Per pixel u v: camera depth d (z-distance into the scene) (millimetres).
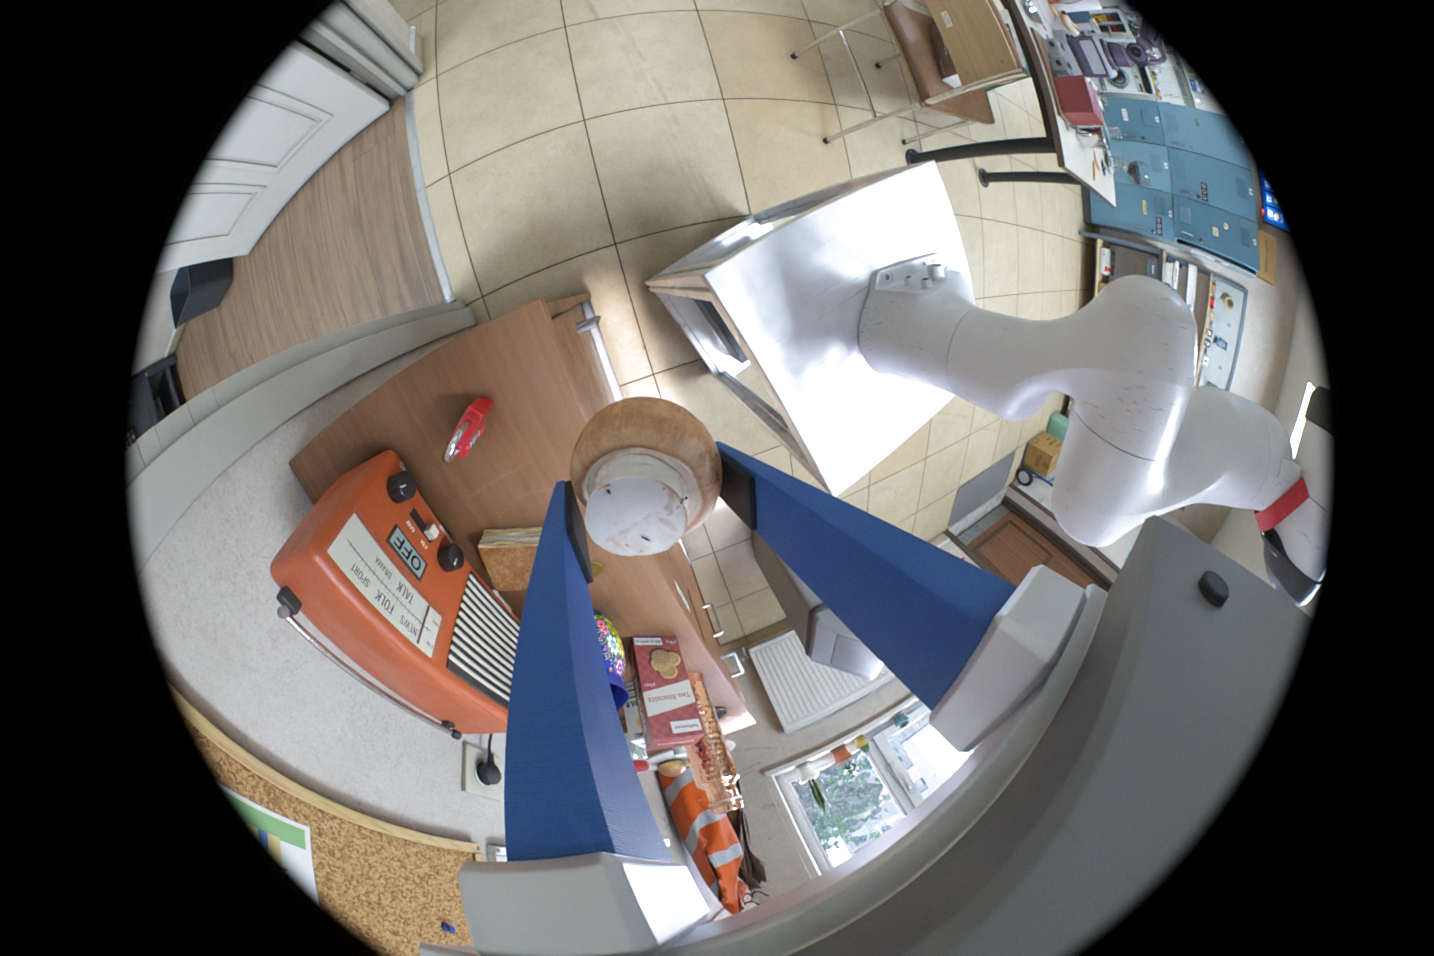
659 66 582
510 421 269
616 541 93
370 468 186
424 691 181
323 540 113
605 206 810
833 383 445
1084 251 1557
